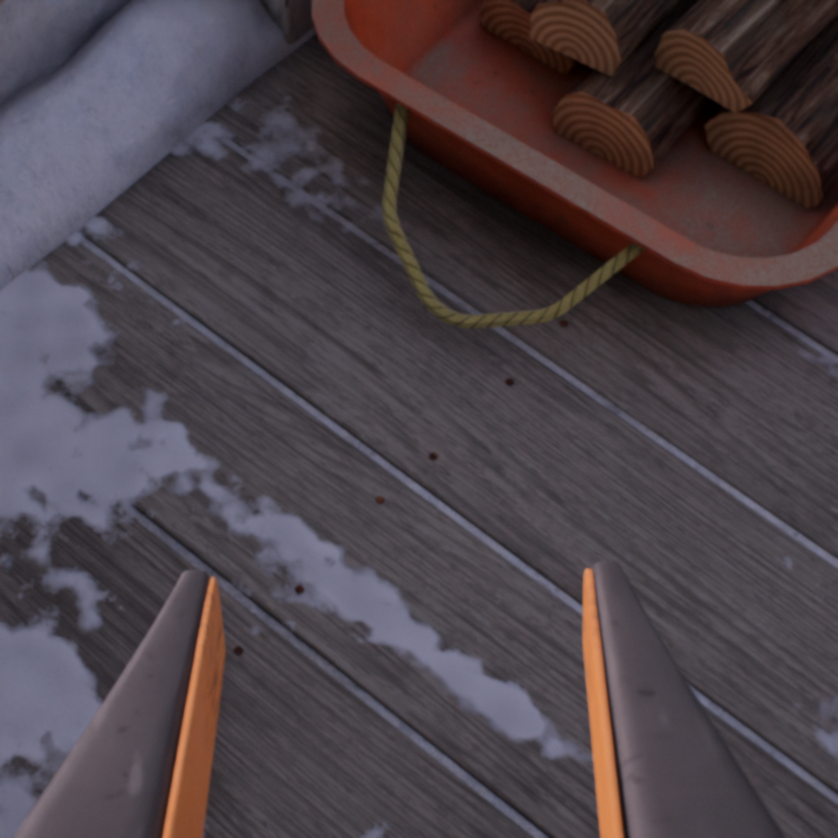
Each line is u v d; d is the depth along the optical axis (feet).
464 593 4.184
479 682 4.069
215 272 4.645
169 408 4.430
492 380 4.489
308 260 4.670
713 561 4.239
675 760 0.767
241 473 4.339
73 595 4.165
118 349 4.516
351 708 4.034
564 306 4.360
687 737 0.778
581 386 4.497
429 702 4.043
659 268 4.454
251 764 3.961
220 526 4.264
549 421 4.431
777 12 4.663
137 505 4.291
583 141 4.838
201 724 0.836
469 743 3.995
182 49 4.816
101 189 4.718
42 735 3.985
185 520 4.270
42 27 4.768
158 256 4.668
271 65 5.004
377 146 4.873
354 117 4.924
